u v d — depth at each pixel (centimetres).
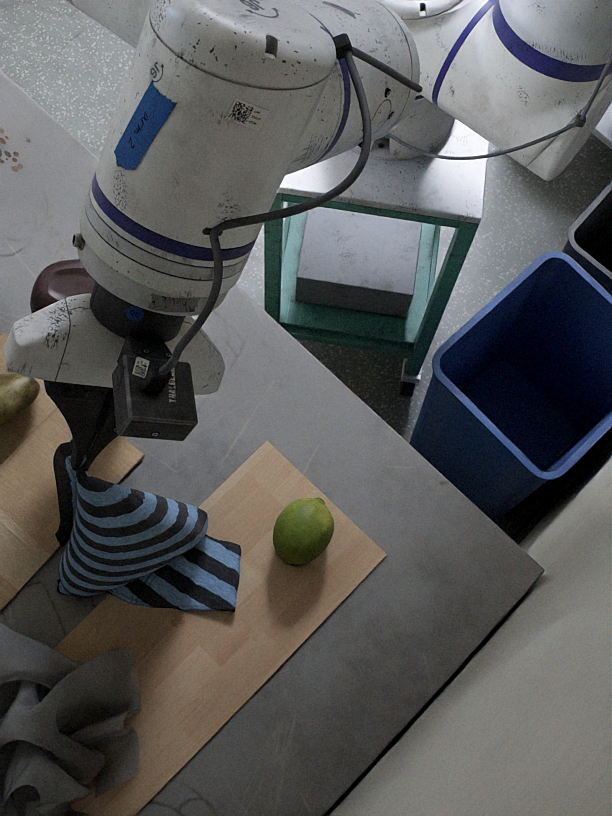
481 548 103.7
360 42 59.0
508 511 185.8
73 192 114.1
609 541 82.2
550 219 218.6
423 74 118.6
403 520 104.3
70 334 60.2
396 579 102.4
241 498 104.0
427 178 138.6
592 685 47.0
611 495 110.6
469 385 202.2
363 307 184.5
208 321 110.0
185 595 100.2
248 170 52.2
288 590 101.4
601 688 45.0
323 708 98.3
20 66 225.1
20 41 227.2
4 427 105.0
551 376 194.5
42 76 224.5
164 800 95.1
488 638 103.2
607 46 105.2
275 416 107.1
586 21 102.9
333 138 58.1
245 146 51.0
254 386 108.0
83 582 92.0
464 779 55.0
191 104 49.4
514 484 165.8
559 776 39.2
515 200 219.6
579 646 57.5
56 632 99.4
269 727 97.6
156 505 85.9
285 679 99.0
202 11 47.6
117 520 78.3
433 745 75.5
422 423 182.3
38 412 105.7
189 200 52.5
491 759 53.2
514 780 45.0
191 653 99.1
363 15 61.4
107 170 54.0
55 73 224.8
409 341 184.9
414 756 79.4
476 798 48.6
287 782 96.1
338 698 98.7
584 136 121.1
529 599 99.4
